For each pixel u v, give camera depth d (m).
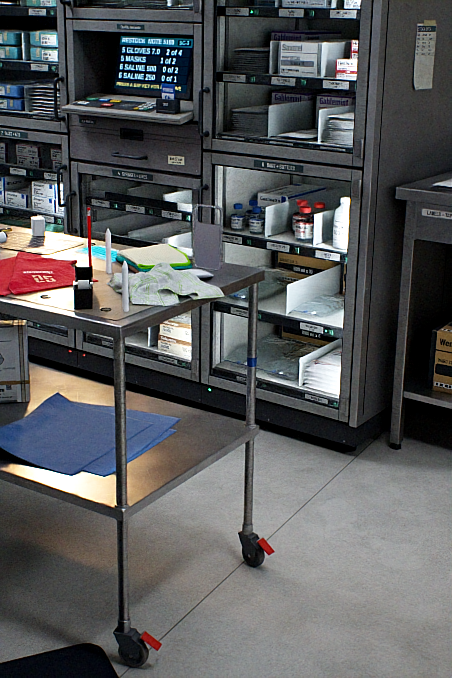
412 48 3.340
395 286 3.589
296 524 3.148
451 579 2.862
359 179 3.306
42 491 2.450
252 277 2.620
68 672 2.420
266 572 2.881
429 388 3.642
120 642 2.440
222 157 3.600
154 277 2.444
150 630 2.607
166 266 2.481
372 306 3.470
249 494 2.851
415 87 3.393
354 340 3.467
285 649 2.540
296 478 3.452
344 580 2.848
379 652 2.535
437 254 3.838
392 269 3.542
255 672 2.451
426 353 3.937
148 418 2.830
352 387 3.519
